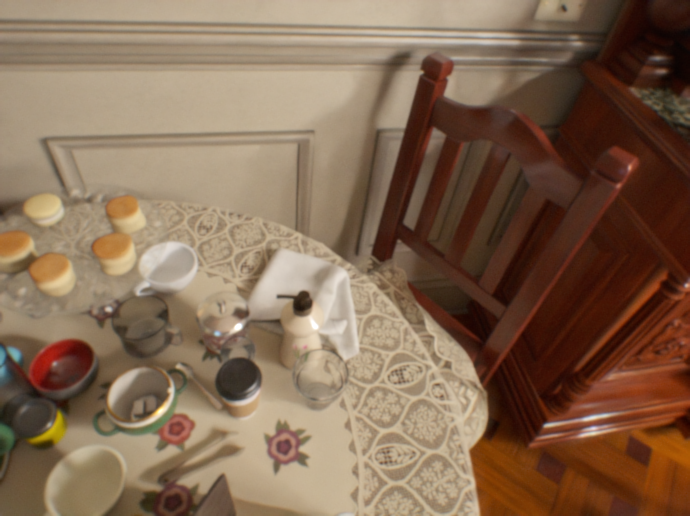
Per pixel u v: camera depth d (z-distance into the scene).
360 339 0.865
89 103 0.991
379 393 0.799
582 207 0.865
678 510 1.451
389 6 0.962
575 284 1.210
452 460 0.740
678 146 0.876
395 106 1.141
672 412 1.506
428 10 0.983
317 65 1.015
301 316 0.718
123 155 1.098
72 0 0.845
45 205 0.801
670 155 0.877
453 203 1.422
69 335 0.811
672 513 1.444
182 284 0.849
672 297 0.973
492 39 1.033
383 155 1.235
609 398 1.443
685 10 0.899
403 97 1.126
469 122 0.970
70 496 0.635
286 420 0.754
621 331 1.109
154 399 0.722
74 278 0.738
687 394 1.480
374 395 0.798
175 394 0.702
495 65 1.098
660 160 0.938
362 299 0.924
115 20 0.883
